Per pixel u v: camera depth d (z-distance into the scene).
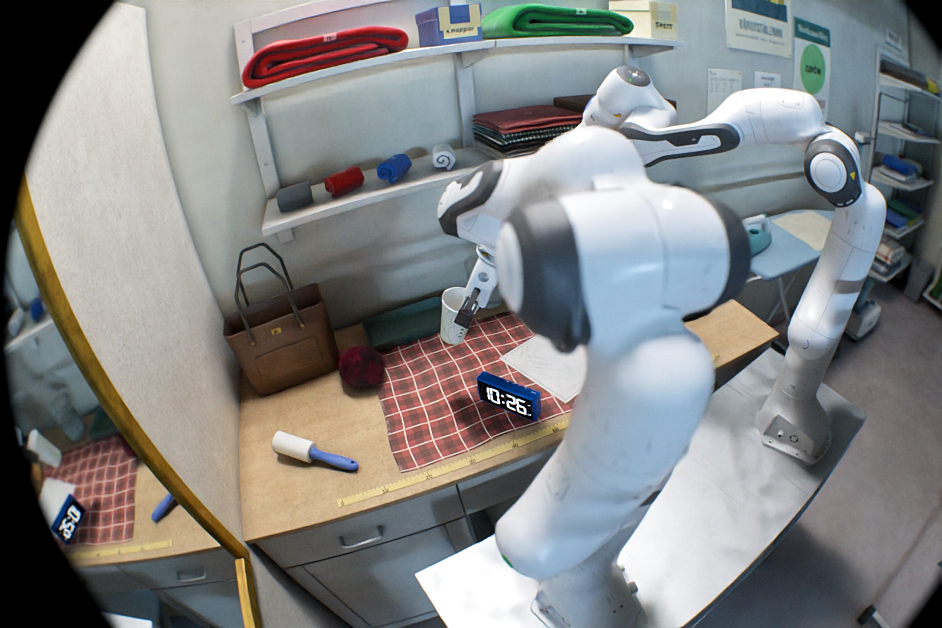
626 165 0.385
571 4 1.159
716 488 0.877
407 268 1.431
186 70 0.824
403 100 1.149
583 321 0.323
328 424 1.088
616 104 0.849
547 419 1.065
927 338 2.307
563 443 0.439
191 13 0.738
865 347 2.349
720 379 1.221
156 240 0.800
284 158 1.092
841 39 1.637
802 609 1.198
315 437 1.052
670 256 0.320
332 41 0.788
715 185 1.786
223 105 0.932
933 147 2.182
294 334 1.127
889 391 2.011
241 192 1.082
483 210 0.566
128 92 0.636
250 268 0.974
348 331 1.407
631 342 0.330
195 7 0.734
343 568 1.004
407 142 1.221
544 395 1.130
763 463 0.906
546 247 0.309
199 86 0.869
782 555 1.428
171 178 0.942
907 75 1.721
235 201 1.086
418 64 1.108
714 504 0.845
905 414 1.844
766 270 1.532
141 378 0.605
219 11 0.778
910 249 2.732
